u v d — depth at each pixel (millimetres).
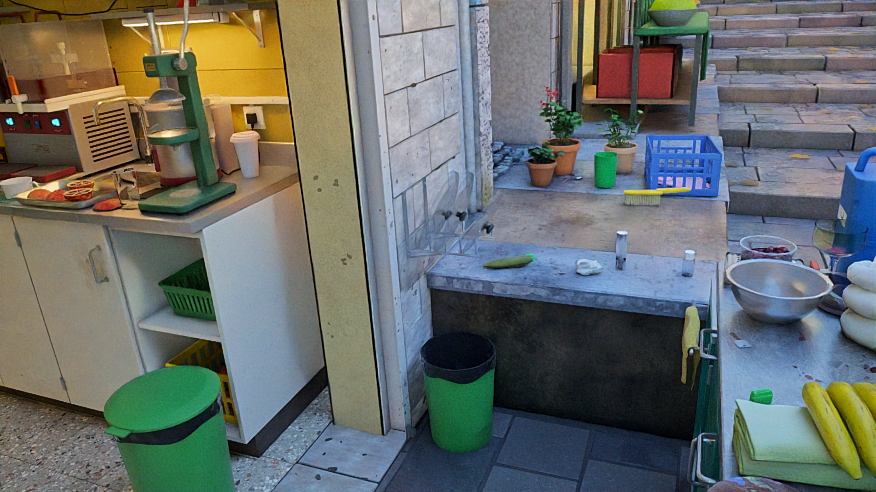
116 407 1720
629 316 2077
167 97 1824
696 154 2833
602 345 2149
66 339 2251
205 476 1788
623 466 2068
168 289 2101
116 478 2142
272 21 2162
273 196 2144
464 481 2044
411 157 2072
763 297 1088
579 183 3206
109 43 2455
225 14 2064
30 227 2100
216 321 2097
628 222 2650
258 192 2067
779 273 1204
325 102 1879
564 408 2295
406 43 1967
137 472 1727
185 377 1837
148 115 2078
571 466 2083
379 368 2182
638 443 2166
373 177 1965
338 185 1967
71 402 2384
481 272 2250
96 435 2369
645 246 2397
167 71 1820
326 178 1974
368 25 1792
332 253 2071
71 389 2353
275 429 2280
